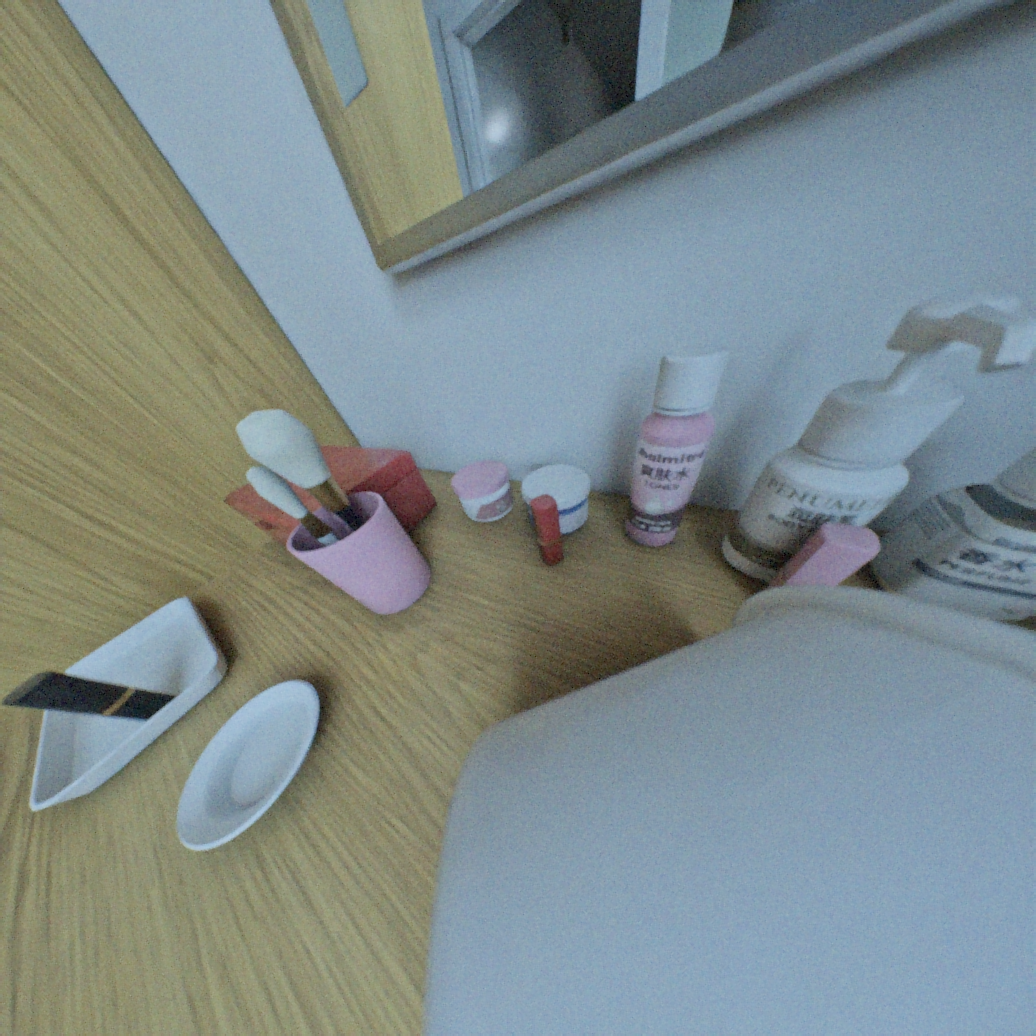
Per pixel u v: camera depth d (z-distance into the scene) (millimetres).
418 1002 94
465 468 299
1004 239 108
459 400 308
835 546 121
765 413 183
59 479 253
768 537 160
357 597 204
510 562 243
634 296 173
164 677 222
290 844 132
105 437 269
